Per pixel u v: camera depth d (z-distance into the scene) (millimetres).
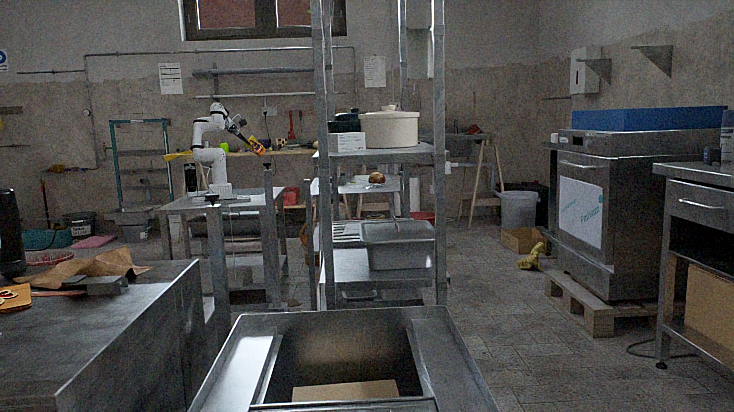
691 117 2383
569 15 4441
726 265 1814
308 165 5296
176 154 4522
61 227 4703
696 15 2841
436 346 1388
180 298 1273
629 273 2425
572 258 2822
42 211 5269
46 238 4668
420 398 1146
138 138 5181
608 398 1953
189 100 5137
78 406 796
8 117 5096
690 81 2911
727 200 1687
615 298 2443
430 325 1527
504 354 2336
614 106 3752
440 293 1639
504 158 5364
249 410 1130
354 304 2278
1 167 5177
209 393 1190
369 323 1576
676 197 1951
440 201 1588
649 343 2392
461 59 5175
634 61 3467
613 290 2436
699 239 2037
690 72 2907
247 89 5141
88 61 5037
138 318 1024
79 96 5089
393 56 5144
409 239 1728
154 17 4992
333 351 1587
